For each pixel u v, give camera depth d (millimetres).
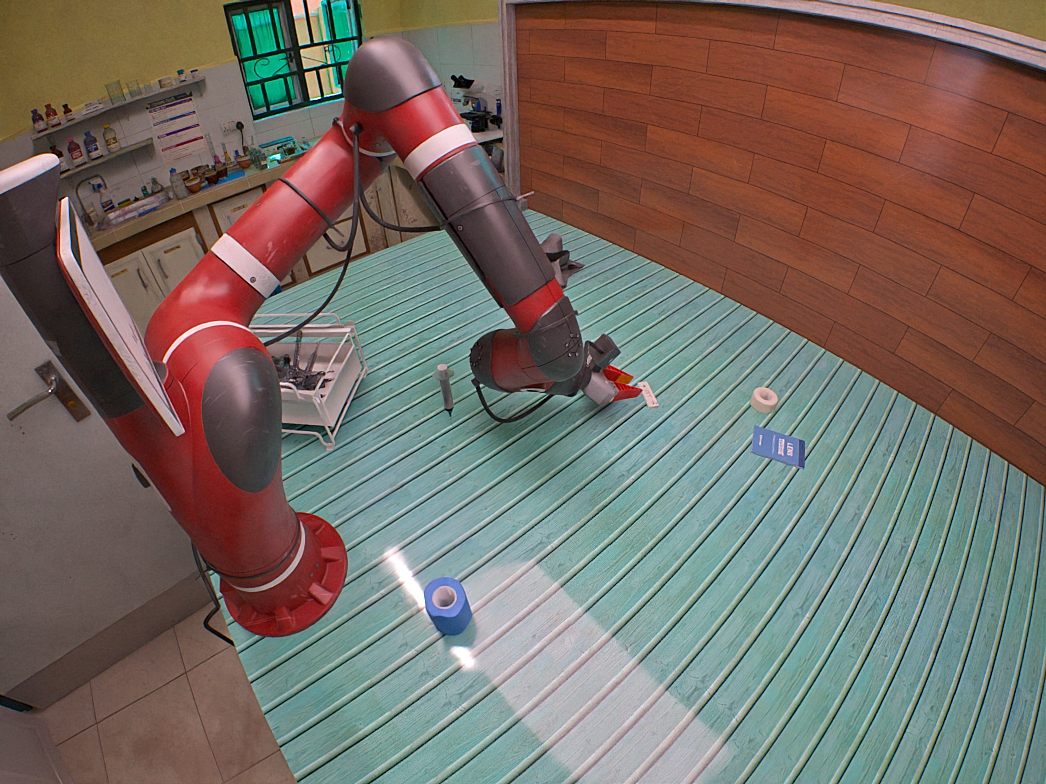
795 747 422
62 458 830
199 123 2315
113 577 1054
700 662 518
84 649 1055
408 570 635
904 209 692
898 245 733
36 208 217
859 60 619
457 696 504
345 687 508
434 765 442
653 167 1119
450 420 853
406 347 1020
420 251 1375
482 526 688
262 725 1100
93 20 1599
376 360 990
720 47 810
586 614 580
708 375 921
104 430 887
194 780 950
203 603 1354
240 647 537
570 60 1125
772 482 718
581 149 1274
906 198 679
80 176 1991
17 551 807
